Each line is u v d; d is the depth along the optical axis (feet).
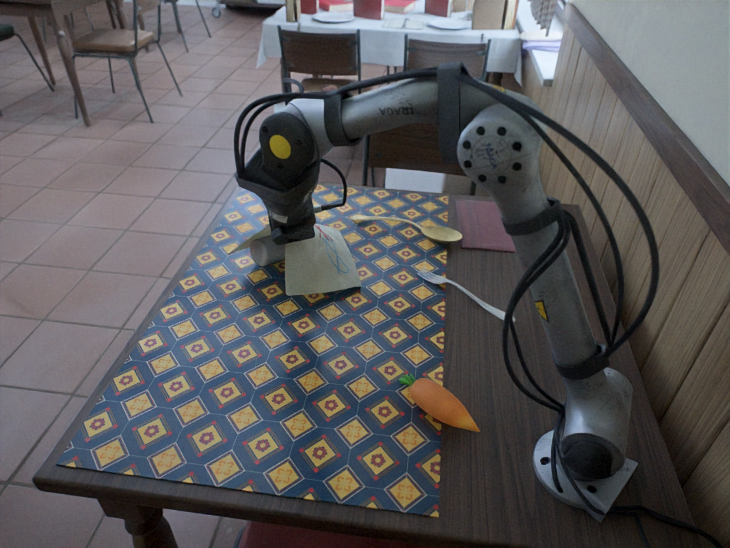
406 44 6.954
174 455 2.189
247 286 3.075
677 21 2.984
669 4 3.112
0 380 5.559
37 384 5.528
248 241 3.038
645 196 3.189
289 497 2.066
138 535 2.567
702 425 2.343
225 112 11.673
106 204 8.432
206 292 3.023
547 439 2.250
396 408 2.410
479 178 1.537
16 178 9.033
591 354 1.807
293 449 2.227
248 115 11.576
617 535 1.982
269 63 14.619
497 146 1.457
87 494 2.110
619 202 3.608
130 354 2.629
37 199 8.503
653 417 2.419
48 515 4.431
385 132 5.090
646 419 2.409
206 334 2.754
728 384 2.182
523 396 2.495
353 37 7.091
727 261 2.273
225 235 3.489
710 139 2.506
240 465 2.161
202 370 2.559
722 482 2.158
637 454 2.262
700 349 2.432
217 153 10.027
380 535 2.009
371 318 2.886
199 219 8.161
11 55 14.569
